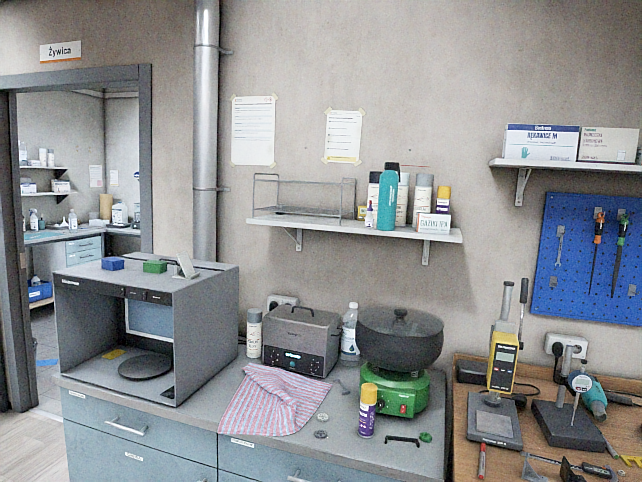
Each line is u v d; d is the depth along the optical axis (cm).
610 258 139.3
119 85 203.0
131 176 529.7
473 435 112.3
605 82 133.5
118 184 538.0
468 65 146.1
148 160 193.8
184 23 178.5
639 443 113.1
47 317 419.4
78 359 151.3
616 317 141.3
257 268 184.7
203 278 139.5
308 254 176.1
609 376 144.8
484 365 150.1
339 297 174.5
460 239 130.0
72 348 148.2
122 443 141.2
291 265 179.3
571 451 109.5
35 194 425.2
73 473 152.6
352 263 170.6
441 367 165.2
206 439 128.9
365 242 167.6
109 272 140.7
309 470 118.6
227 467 128.0
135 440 139.0
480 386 145.1
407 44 151.5
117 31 190.0
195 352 137.3
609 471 99.4
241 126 177.0
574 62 135.5
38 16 203.9
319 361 152.2
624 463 104.4
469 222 154.0
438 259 159.5
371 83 157.7
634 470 101.6
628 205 135.3
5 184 232.1
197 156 171.7
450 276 159.0
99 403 141.8
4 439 227.5
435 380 156.6
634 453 108.6
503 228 150.5
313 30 161.5
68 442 150.6
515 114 143.7
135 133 518.2
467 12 143.6
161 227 197.8
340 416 130.1
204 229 176.8
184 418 126.9
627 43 129.7
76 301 148.4
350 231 140.8
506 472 100.9
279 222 148.5
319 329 150.5
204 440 129.2
